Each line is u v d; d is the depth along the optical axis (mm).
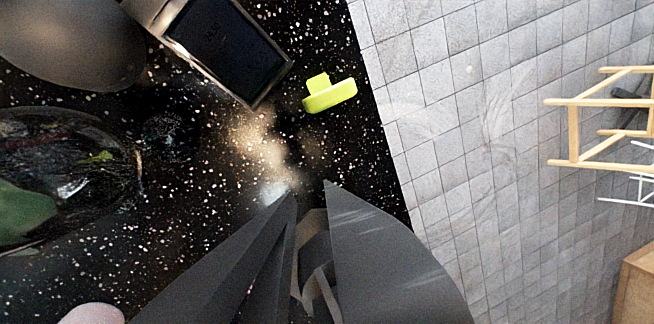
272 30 276
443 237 1542
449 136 1309
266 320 71
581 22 1303
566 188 1714
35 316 306
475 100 1281
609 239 2089
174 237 321
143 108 267
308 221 356
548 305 2168
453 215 1504
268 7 269
